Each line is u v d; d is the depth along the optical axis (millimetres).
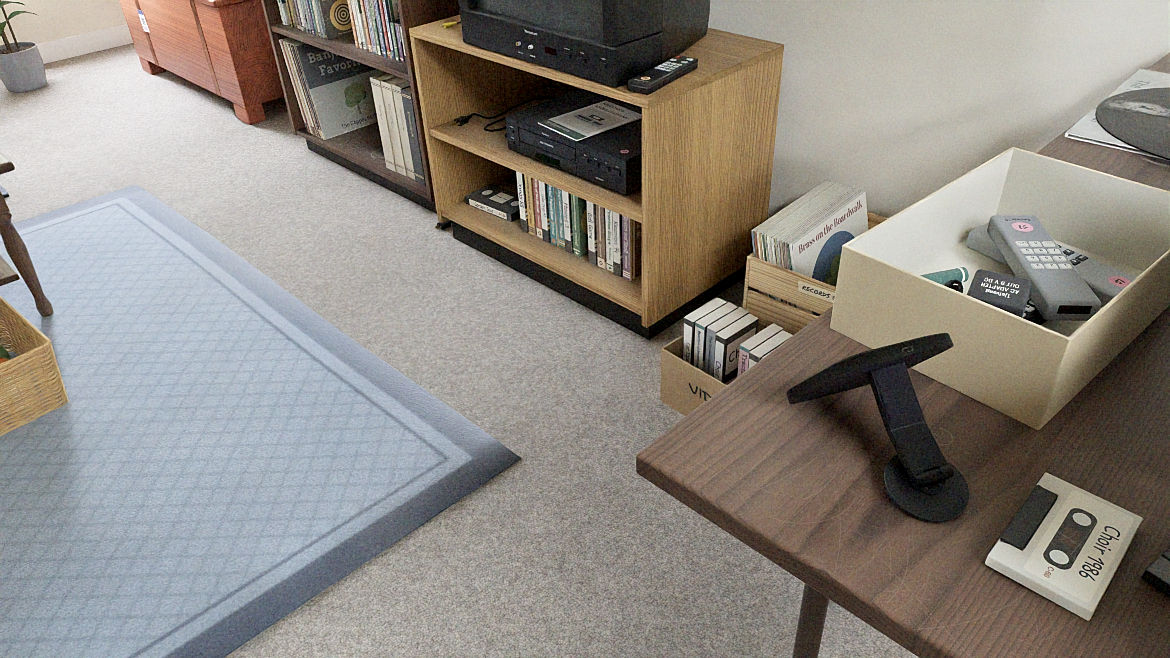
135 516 1619
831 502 602
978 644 505
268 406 1874
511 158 2099
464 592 1454
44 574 1512
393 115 2555
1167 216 790
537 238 2258
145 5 3522
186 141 3177
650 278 1902
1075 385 670
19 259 2106
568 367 1959
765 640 1356
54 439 1810
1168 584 523
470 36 1981
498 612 1418
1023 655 498
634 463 1695
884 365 598
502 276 2299
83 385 1961
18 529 1603
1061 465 623
